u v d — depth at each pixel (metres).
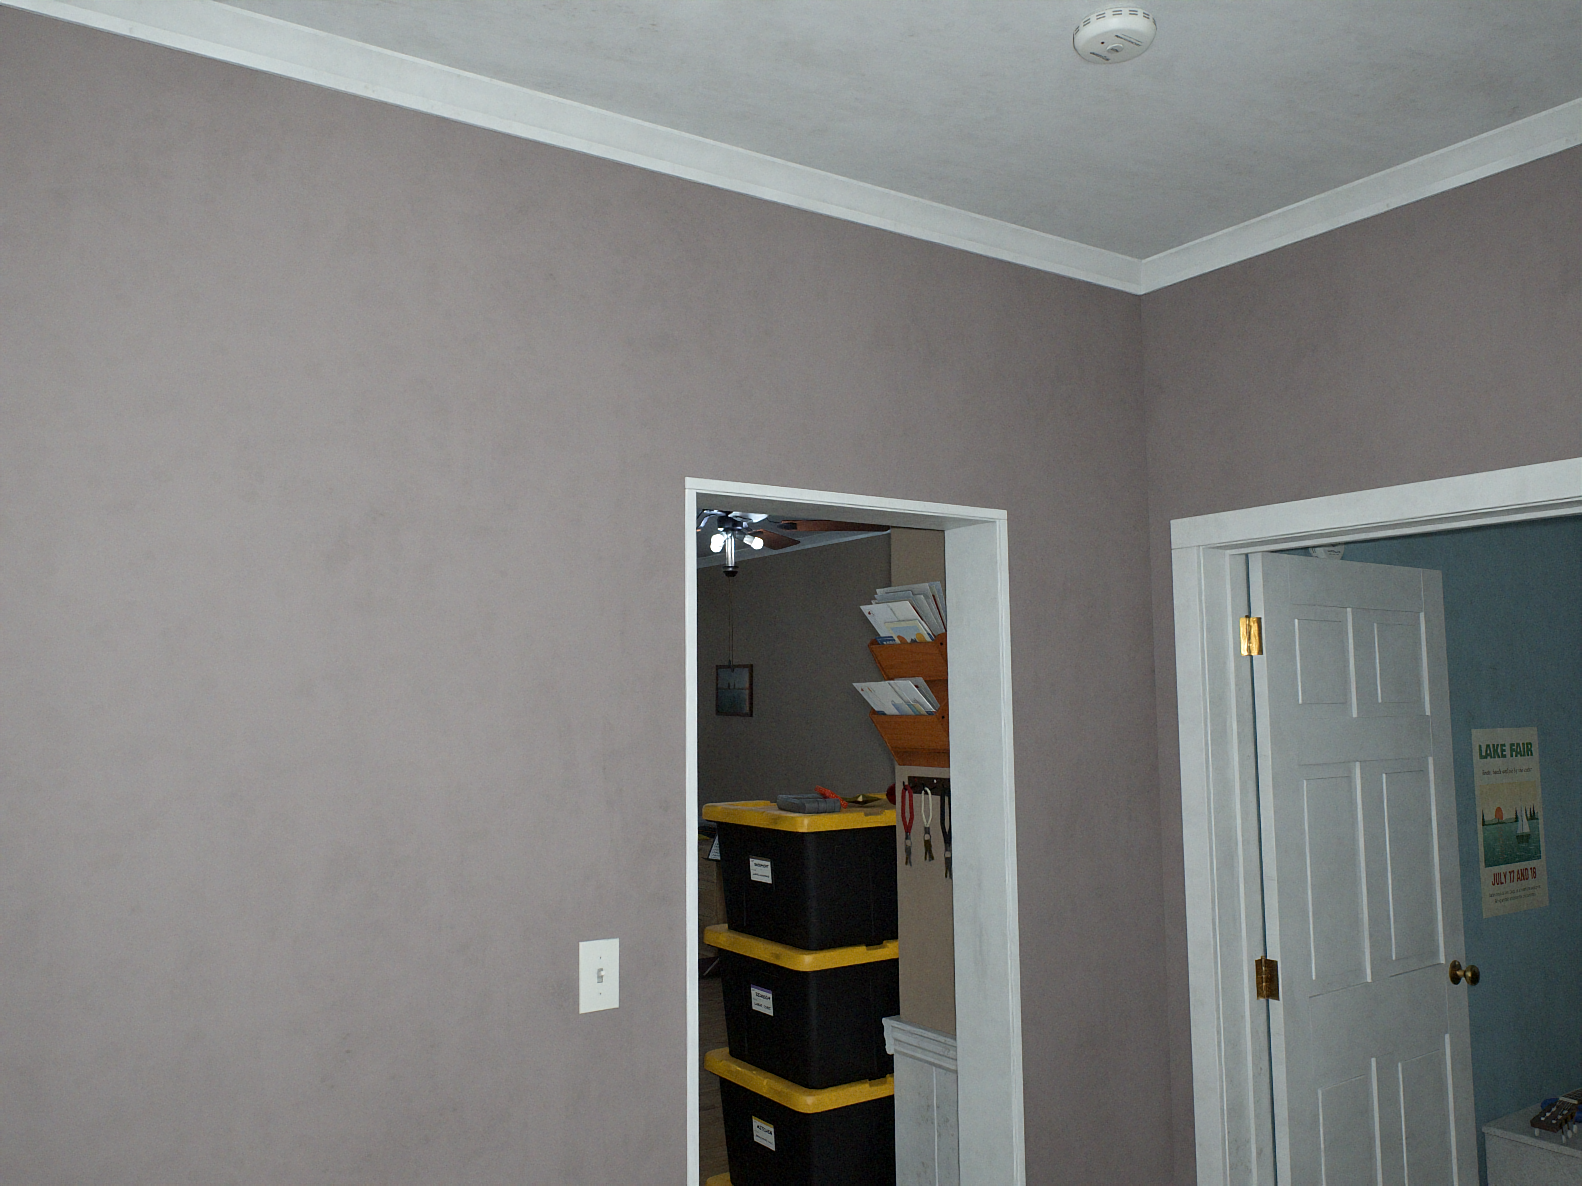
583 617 2.201
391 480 2.033
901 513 2.647
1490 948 3.763
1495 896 3.801
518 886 2.094
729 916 3.549
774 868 3.361
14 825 1.705
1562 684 4.150
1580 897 4.095
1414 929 3.254
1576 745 4.167
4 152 1.767
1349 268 2.654
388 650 2.007
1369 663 3.226
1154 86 2.186
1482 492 2.387
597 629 2.214
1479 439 2.414
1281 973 2.892
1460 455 2.443
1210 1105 2.823
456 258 2.127
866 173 2.534
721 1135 4.919
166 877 1.802
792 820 3.217
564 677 2.172
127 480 1.818
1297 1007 2.918
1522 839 3.918
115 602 1.796
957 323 2.762
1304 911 2.966
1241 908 2.894
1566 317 2.294
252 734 1.883
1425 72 2.146
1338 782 3.105
